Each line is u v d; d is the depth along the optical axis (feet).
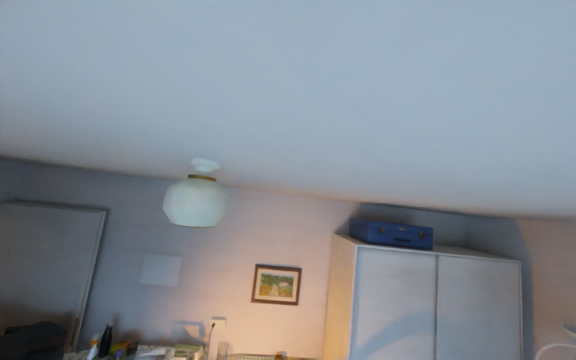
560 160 1.001
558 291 4.808
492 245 6.353
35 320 5.272
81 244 5.544
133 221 6.252
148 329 5.974
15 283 5.341
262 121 0.942
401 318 4.874
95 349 4.849
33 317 5.277
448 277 5.022
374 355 4.719
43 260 5.443
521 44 0.408
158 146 1.718
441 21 0.380
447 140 0.917
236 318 6.241
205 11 0.415
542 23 0.363
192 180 1.999
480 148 0.966
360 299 4.827
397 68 0.512
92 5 0.432
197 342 6.064
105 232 6.142
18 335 4.225
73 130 1.507
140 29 0.482
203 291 6.232
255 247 6.525
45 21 0.490
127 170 4.472
